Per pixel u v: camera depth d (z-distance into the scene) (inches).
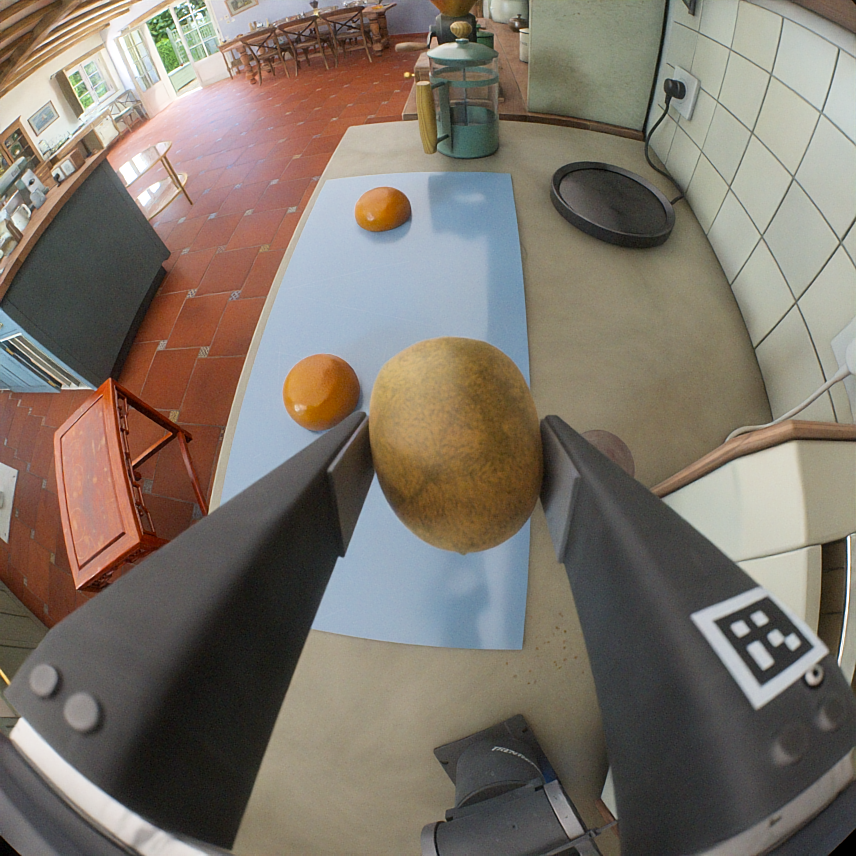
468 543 2.86
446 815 5.53
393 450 2.96
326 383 12.86
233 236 73.48
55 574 46.08
